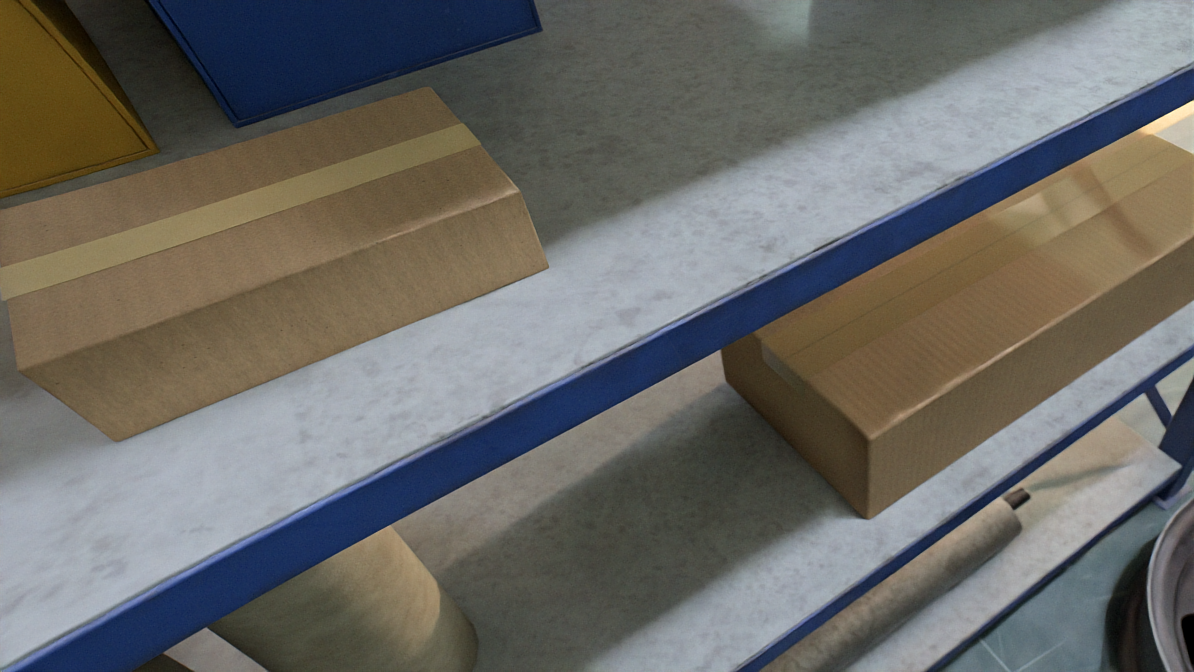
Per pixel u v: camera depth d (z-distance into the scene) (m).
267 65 0.439
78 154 0.415
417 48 0.479
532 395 0.327
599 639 0.648
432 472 0.317
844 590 0.674
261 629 0.471
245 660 0.649
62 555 0.286
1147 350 0.840
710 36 0.511
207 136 0.444
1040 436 0.771
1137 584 1.180
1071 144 0.456
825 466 0.721
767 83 0.474
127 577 0.279
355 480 0.300
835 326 0.696
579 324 0.349
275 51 0.437
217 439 0.313
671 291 0.362
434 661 0.585
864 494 0.684
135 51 0.505
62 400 0.293
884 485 0.687
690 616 0.659
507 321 0.351
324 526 0.302
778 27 0.518
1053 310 0.707
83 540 0.289
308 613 0.477
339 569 0.476
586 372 0.335
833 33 0.512
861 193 0.406
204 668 0.648
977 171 0.420
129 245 0.319
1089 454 1.211
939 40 0.505
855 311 0.707
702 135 0.440
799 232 0.387
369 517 0.312
